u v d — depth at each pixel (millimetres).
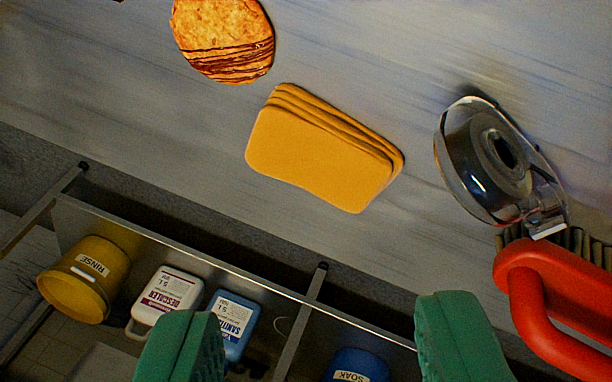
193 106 407
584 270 332
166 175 475
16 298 2209
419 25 304
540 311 318
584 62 287
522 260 337
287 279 2082
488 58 304
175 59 382
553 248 335
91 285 1810
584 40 280
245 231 1964
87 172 2051
